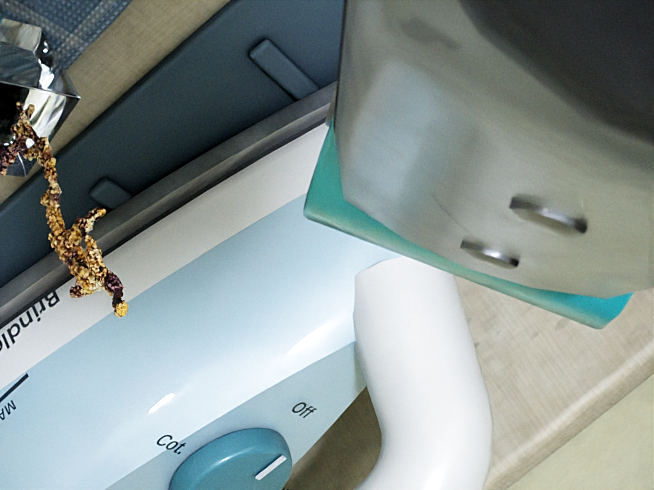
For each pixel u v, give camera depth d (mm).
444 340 408
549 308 65
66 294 439
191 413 421
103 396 424
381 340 412
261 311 423
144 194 442
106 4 389
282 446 436
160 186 441
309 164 436
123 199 443
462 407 399
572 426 486
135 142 432
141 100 421
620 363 477
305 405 435
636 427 487
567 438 491
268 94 443
